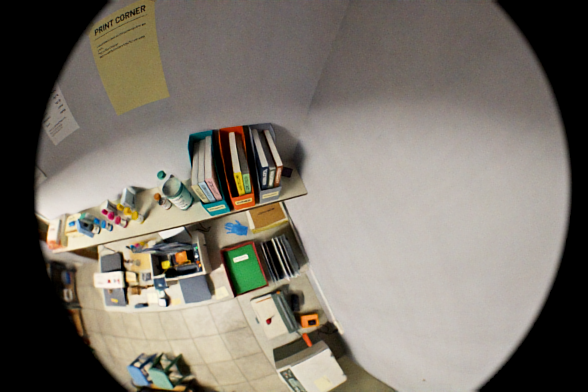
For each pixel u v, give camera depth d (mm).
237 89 354
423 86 169
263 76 353
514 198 62
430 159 204
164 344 514
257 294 904
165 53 150
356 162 393
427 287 218
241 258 892
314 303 970
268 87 395
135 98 179
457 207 166
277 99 451
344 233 517
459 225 162
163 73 188
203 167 368
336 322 720
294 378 386
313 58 350
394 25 145
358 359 546
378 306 382
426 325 194
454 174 165
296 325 765
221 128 435
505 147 70
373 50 221
